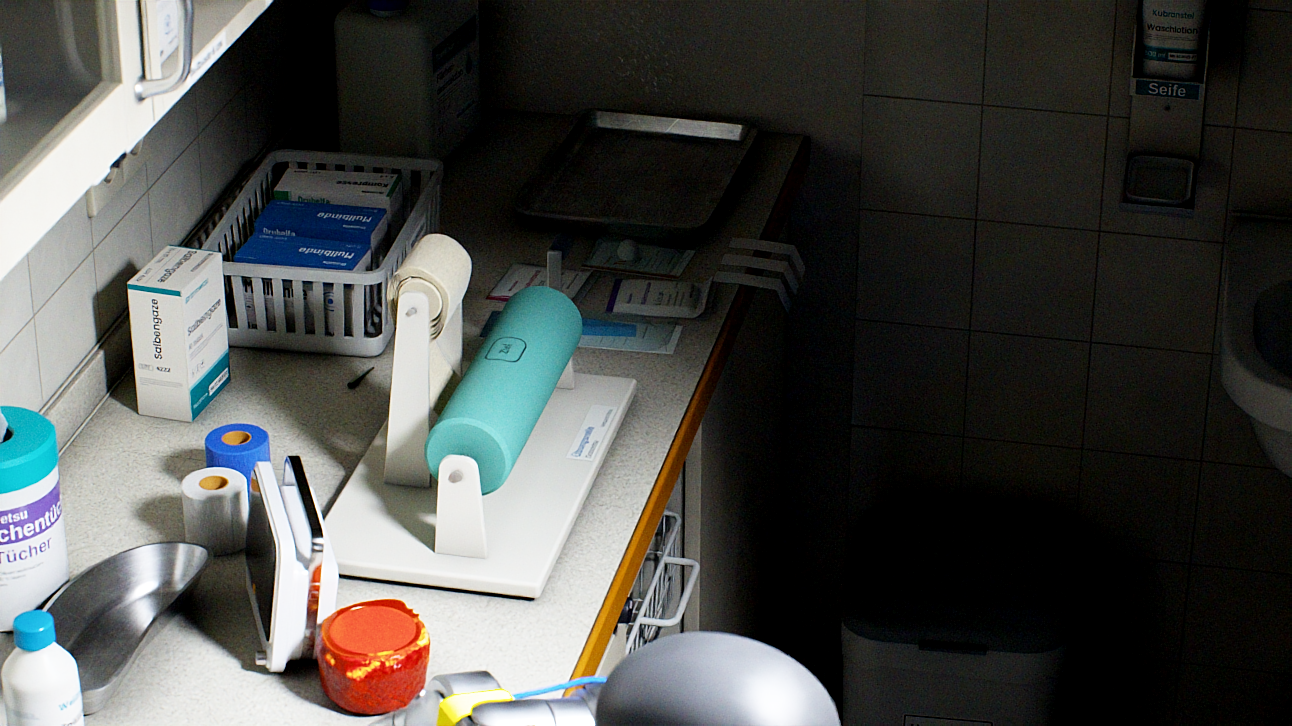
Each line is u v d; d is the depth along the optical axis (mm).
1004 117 3386
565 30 3465
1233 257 3270
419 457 2631
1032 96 3367
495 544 2554
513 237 3190
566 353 2699
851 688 3422
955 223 3461
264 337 2931
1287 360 3252
